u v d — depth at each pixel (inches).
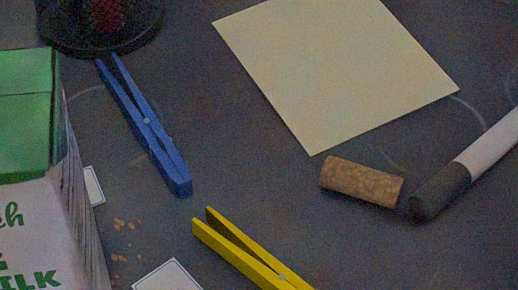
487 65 25.01
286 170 23.10
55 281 15.76
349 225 22.15
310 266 21.52
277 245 21.85
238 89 24.63
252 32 25.75
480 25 25.87
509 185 22.76
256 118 24.06
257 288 21.20
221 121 24.02
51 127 14.19
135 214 22.40
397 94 24.40
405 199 22.56
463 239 21.89
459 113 24.07
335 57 25.18
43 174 13.83
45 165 13.70
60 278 15.72
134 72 25.02
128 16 24.58
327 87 24.57
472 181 22.37
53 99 14.56
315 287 21.20
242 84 24.73
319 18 26.03
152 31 25.58
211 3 26.49
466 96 24.40
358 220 22.23
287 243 21.88
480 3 26.36
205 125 23.95
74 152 16.28
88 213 17.33
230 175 23.03
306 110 24.13
